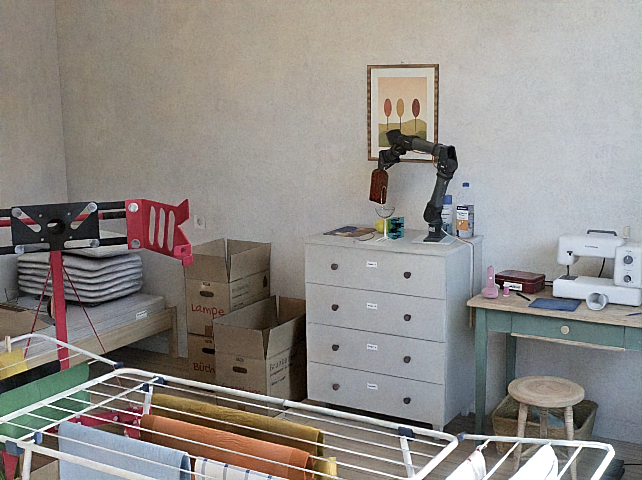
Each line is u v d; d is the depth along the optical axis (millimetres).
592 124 4121
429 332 4184
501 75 4302
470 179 4471
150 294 5596
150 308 5434
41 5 5632
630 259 3829
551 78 4182
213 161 5277
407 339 4251
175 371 5368
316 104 4855
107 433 2180
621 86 4028
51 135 5787
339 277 4389
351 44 4687
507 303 3946
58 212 4001
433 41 4451
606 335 3746
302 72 4866
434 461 2009
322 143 4876
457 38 4385
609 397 4291
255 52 5001
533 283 4092
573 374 4364
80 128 5786
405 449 2193
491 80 4332
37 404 2394
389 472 3979
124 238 4120
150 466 2104
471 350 4466
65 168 5913
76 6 5630
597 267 4217
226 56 5106
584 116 4133
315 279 4463
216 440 2164
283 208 5077
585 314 3753
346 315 4404
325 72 4793
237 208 5244
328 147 4860
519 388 3701
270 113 5017
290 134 4972
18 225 3944
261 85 5017
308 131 4909
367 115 4689
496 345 4546
